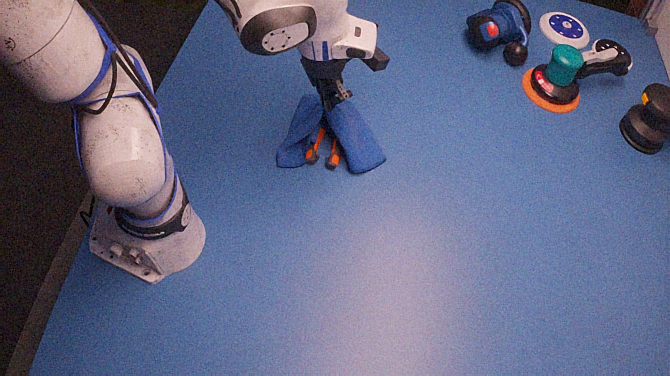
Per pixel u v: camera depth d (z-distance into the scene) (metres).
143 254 0.858
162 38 2.454
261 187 1.020
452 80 1.212
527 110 1.170
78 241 1.814
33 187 1.937
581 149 1.111
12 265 1.736
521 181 1.053
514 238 0.976
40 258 1.763
